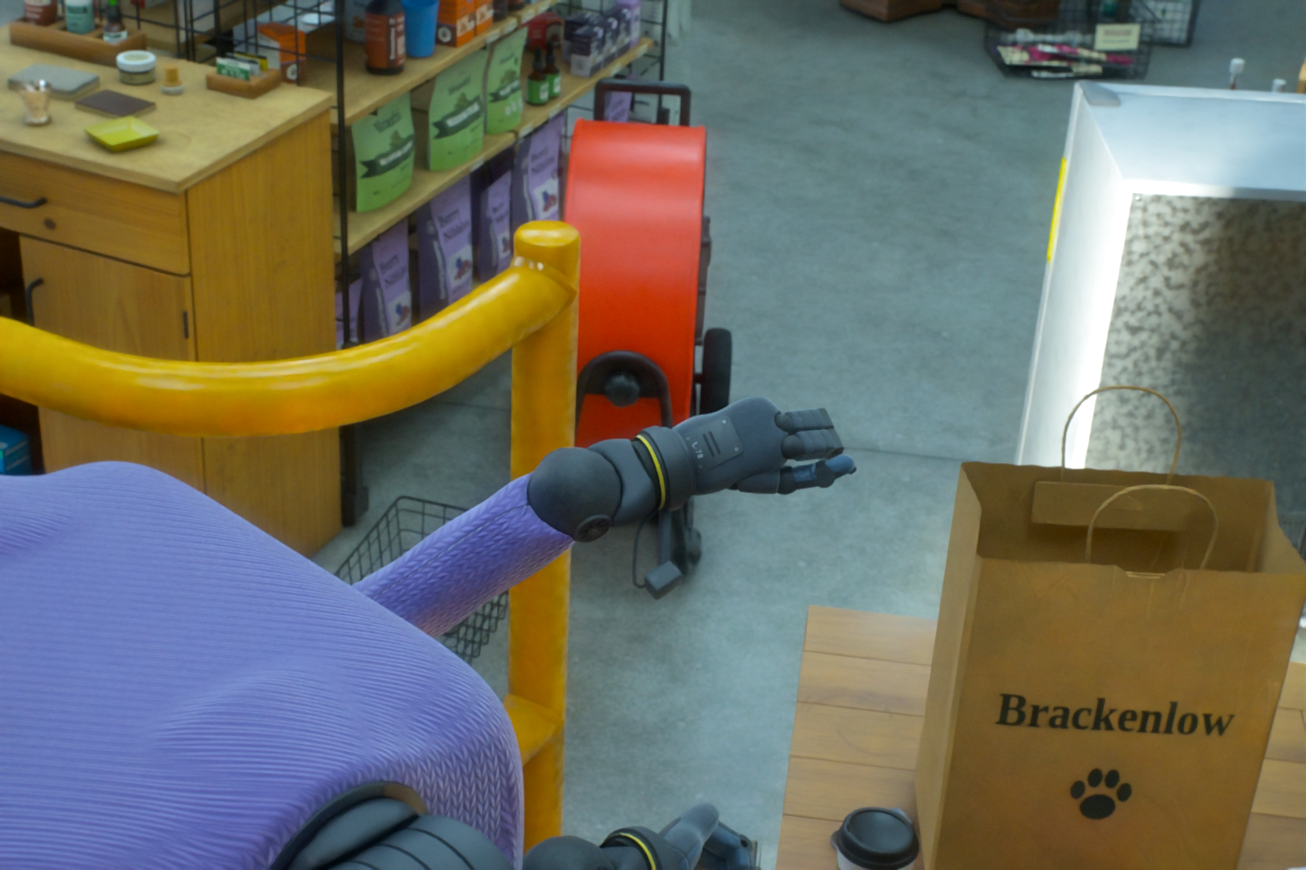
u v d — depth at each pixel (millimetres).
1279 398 3507
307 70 3728
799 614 3715
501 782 1173
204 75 3472
